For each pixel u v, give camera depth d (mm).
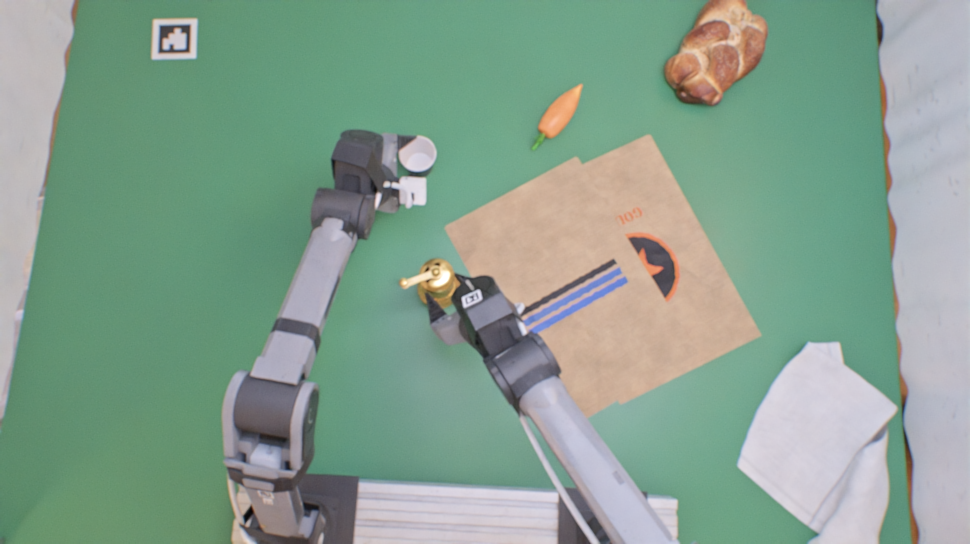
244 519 821
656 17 1208
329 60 1181
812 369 1076
